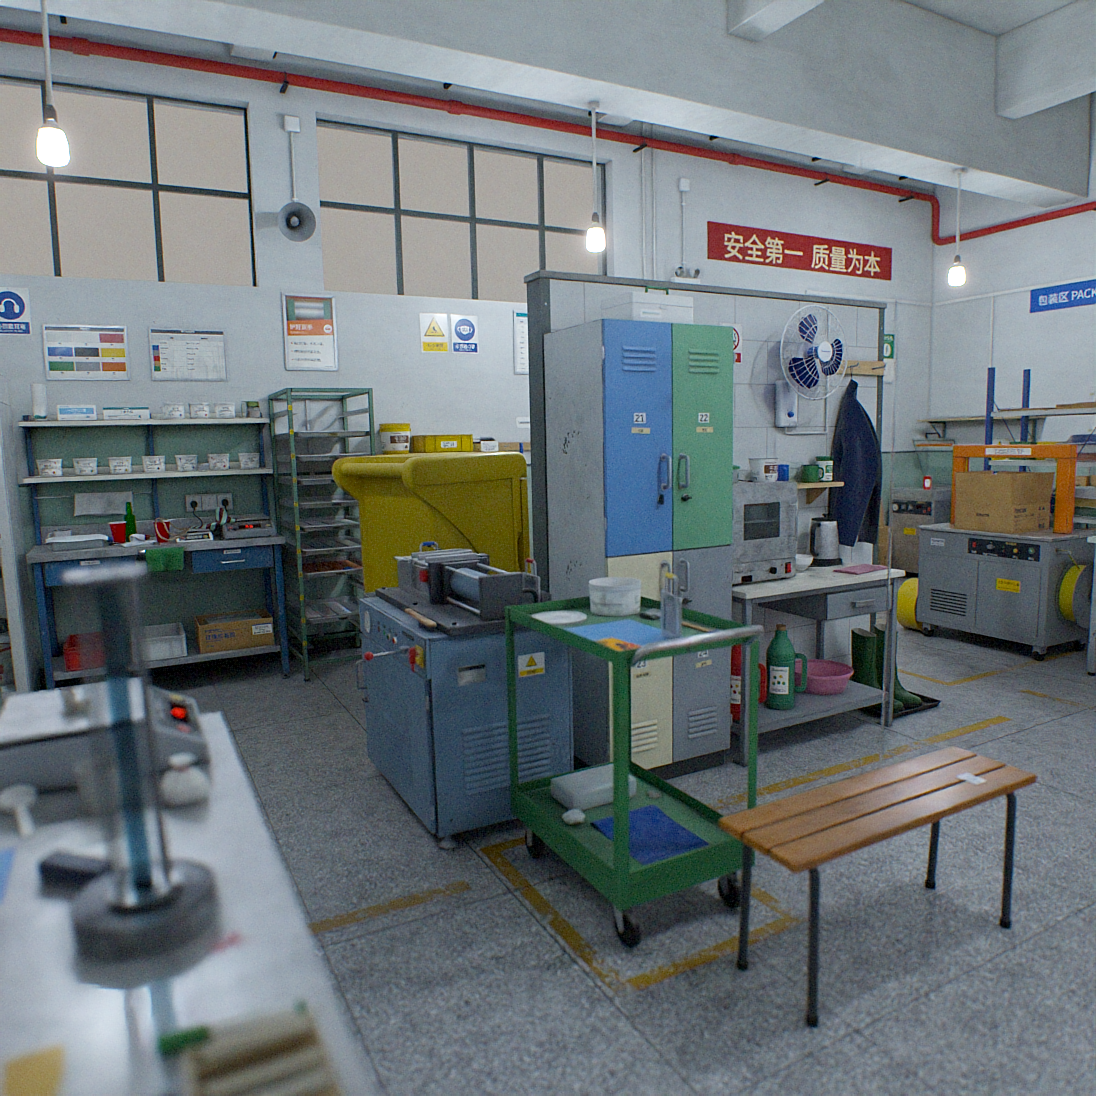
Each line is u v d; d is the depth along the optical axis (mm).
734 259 6588
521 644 2721
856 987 1952
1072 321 6620
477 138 5490
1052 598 4622
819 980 1984
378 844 2740
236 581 5052
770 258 6764
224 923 928
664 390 2968
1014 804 2123
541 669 2768
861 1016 1851
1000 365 7218
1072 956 2029
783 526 3415
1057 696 4078
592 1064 1732
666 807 2531
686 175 6292
